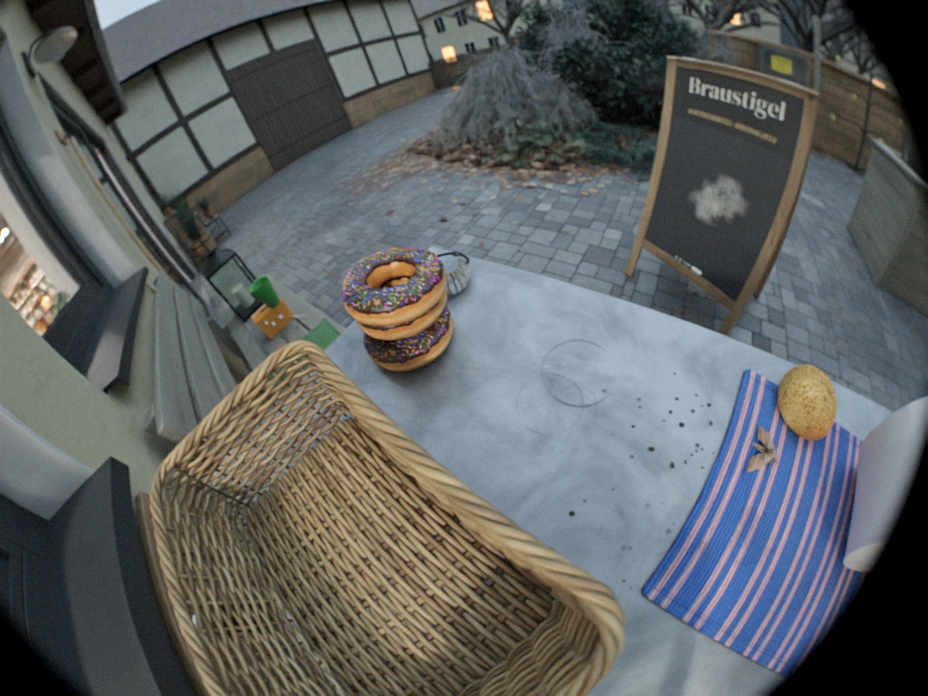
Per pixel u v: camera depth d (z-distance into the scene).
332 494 0.230
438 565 0.168
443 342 0.302
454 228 2.030
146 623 0.078
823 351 0.527
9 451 0.091
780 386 0.134
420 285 0.254
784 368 0.149
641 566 0.121
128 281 0.863
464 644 0.121
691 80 0.605
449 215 2.184
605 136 2.229
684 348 0.219
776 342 0.703
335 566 0.181
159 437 0.348
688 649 0.056
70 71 1.029
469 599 0.143
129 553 0.127
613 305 0.284
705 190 0.750
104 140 1.926
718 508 0.117
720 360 0.193
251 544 0.203
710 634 0.054
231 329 1.188
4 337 0.131
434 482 0.128
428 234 2.077
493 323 0.323
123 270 0.889
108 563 0.104
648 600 0.100
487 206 2.121
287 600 0.165
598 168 2.085
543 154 2.400
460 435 0.246
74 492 0.158
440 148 3.395
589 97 2.452
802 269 0.791
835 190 0.881
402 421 0.274
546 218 1.796
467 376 0.287
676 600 0.088
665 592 0.097
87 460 0.187
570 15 2.309
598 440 0.201
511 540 0.098
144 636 0.066
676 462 0.160
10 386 0.116
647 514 0.145
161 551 0.117
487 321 0.328
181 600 0.092
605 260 1.385
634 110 2.245
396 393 0.298
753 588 0.058
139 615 0.080
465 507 0.114
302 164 6.469
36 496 0.111
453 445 0.242
